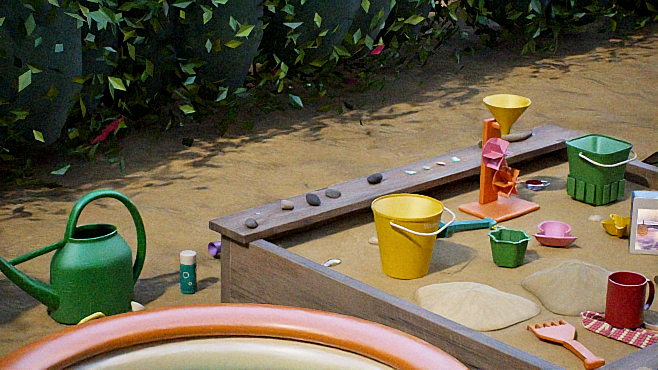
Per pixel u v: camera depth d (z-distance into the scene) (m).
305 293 3.845
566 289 3.769
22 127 4.746
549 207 4.374
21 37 4.626
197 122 5.429
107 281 4.020
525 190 4.501
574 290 3.765
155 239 4.569
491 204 4.348
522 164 4.696
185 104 5.225
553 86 6.082
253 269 3.969
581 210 4.359
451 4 5.750
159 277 4.317
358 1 5.529
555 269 3.850
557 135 4.719
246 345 3.520
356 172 5.141
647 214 4.049
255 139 5.429
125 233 4.605
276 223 4.015
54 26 4.672
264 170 5.142
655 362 3.333
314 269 3.807
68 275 3.985
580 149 4.354
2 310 4.106
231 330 3.505
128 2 4.815
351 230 4.186
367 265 3.967
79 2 4.928
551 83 6.118
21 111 4.505
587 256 4.061
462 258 4.028
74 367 3.383
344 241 4.117
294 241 4.108
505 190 4.333
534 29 6.136
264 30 5.420
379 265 3.972
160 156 5.246
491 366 3.450
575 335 3.620
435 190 4.474
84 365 3.399
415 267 3.880
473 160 4.495
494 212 4.293
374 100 5.864
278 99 5.853
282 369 3.514
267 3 5.226
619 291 3.562
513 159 4.544
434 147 5.386
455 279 3.904
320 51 5.481
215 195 4.919
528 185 4.503
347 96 5.904
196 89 5.141
